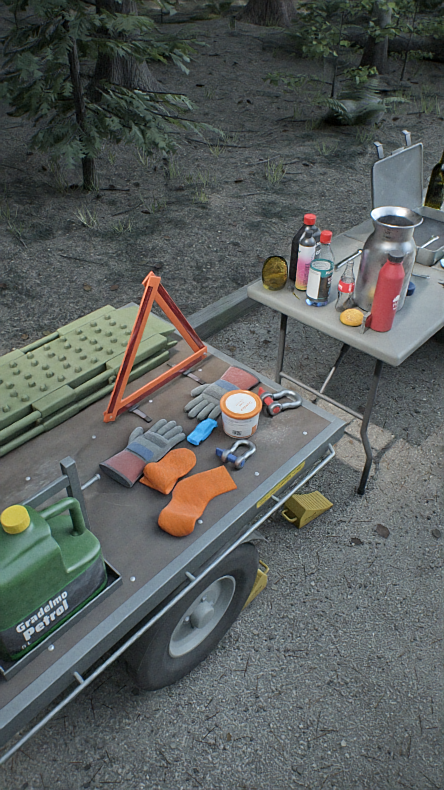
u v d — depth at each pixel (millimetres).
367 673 1697
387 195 2178
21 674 1085
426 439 2459
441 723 1593
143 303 1487
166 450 1514
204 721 1588
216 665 1711
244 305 3163
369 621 1822
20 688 1066
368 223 2383
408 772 1501
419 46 7956
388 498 2208
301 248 1849
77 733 1566
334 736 1565
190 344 1757
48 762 1512
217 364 1839
